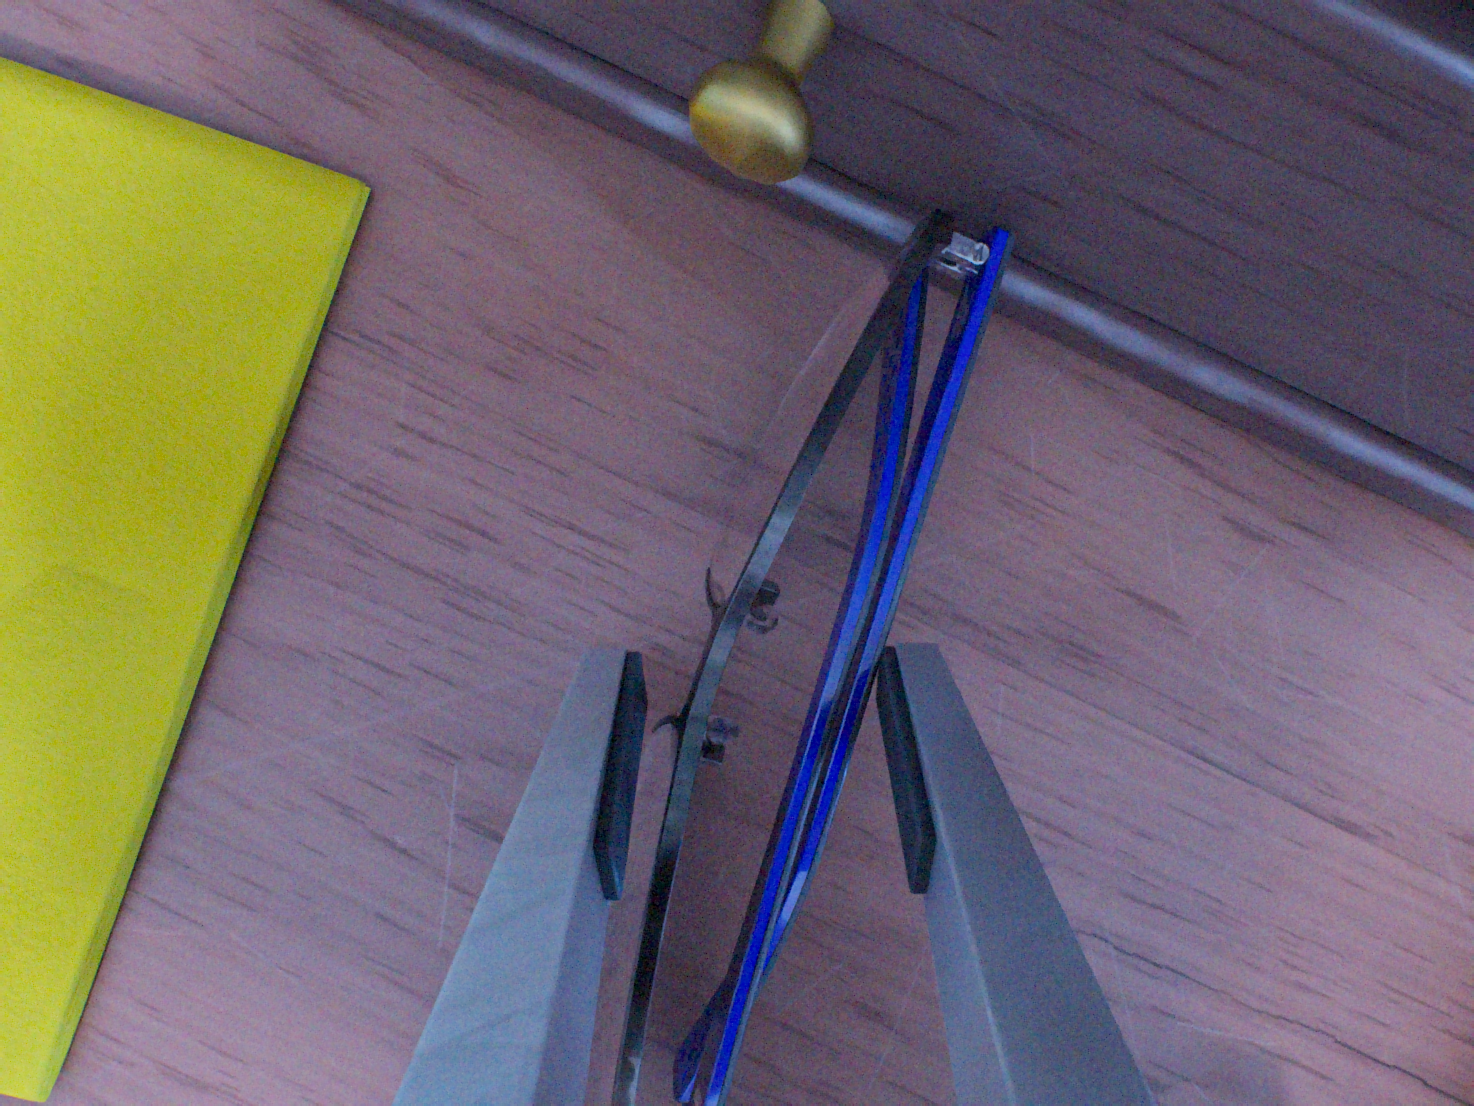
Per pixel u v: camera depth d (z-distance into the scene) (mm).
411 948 130
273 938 129
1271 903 136
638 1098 131
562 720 102
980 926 77
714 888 132
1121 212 101
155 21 130
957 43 86
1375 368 109
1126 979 134
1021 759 134
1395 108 71
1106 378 136
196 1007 128
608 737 99
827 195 123
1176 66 77
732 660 132
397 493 131
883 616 113
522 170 132
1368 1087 136
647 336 133
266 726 129
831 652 111
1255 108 78
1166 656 136
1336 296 99
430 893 130
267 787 129
